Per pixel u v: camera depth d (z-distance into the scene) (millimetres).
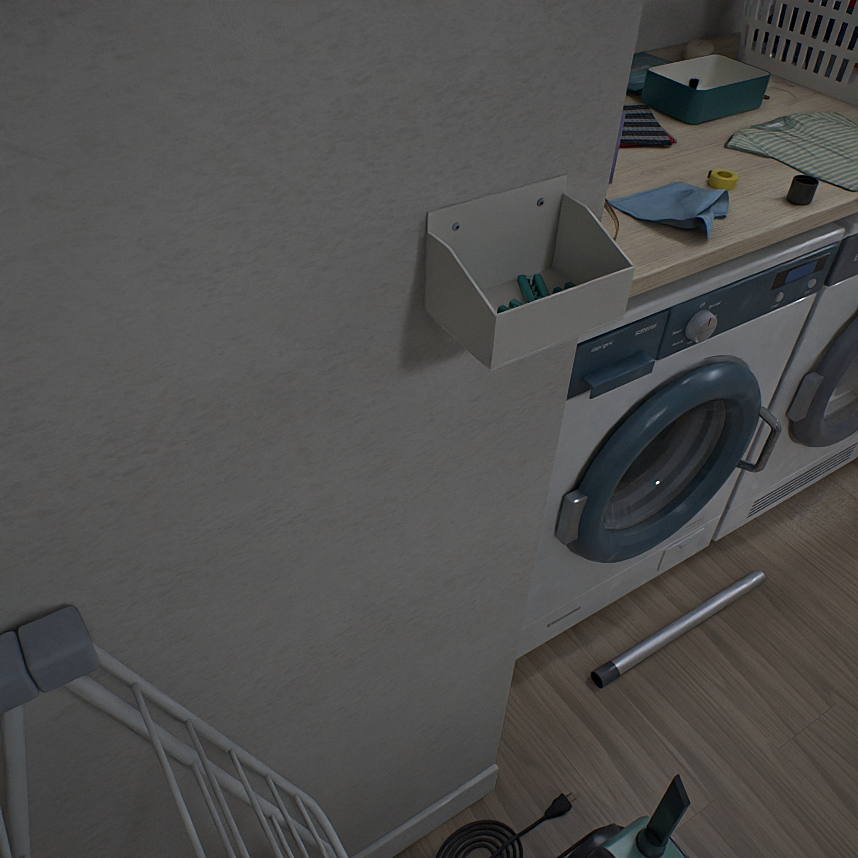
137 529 579
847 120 1417
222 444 575
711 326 1168
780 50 1580
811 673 1608
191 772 825
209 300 497
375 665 909
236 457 591
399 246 556
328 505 686
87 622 607
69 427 496
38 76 372
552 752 1469
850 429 1761
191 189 447
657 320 1115
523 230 612
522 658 1616
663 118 1415
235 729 822
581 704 1543
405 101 490
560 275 648
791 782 1439
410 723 1063
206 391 538
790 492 1921
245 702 802
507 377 719
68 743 683
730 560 1823
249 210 475
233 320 516
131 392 505
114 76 390
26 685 535
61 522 536
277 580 709
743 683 1587
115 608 615
